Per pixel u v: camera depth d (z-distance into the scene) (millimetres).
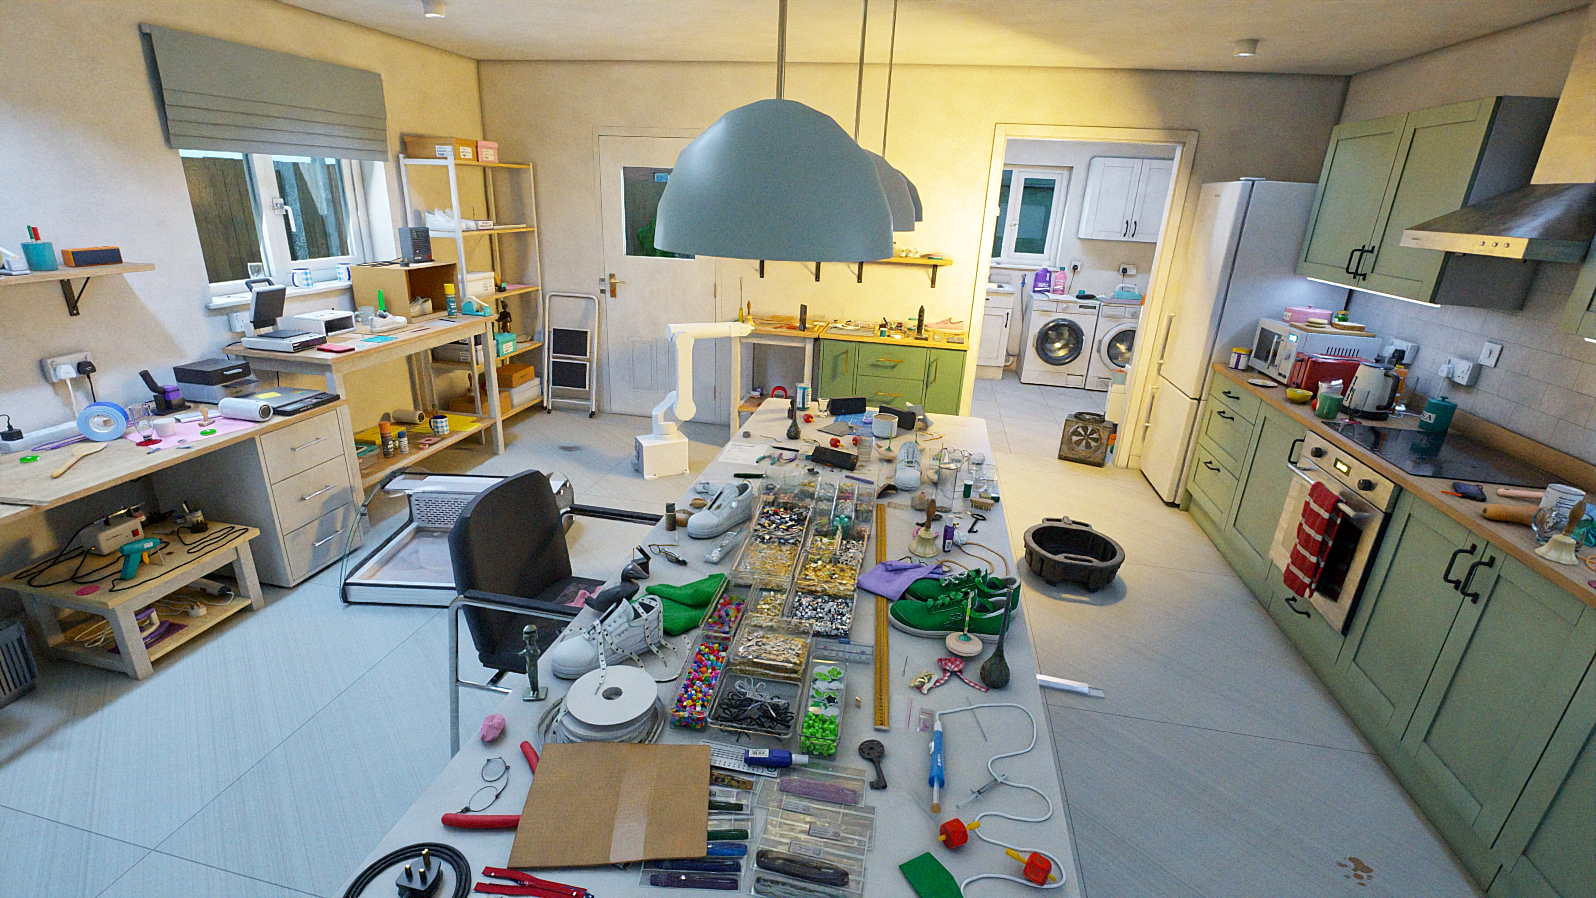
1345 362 3048
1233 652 2807
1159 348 4373
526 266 5141
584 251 5015
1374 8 2581
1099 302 6477
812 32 3512
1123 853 1903
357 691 2372
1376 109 3543
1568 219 1979
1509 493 2089
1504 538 1816
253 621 2711
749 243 735
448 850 987
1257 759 2253
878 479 2386
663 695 1323
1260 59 3554
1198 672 2676
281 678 2412
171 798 1921
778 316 4785
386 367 4229
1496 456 2458
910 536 1994
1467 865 1878
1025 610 3041
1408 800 2108
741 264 4824
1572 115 2119
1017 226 7060
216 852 1775
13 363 2438
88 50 2548
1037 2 2789
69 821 1830
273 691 2349
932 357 4262
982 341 6839
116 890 1661
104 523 2500
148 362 2891
